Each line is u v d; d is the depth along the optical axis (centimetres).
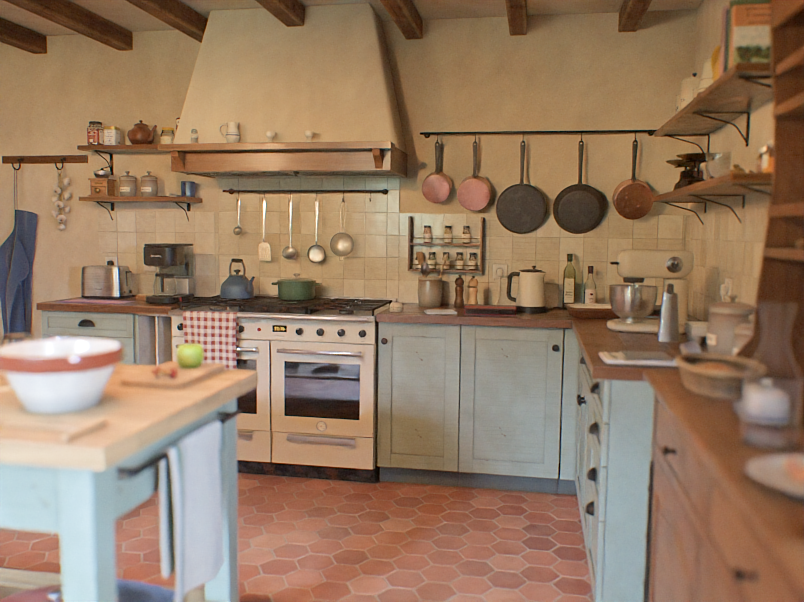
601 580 236.5
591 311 359.9
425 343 372.6
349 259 433.5
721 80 232.5
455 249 421.8
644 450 230.1
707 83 293.0
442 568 289.1
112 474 152.0
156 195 441.1
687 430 153.2
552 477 366.5
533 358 363.5
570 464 364.3
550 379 362.2
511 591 271.1
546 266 413.5
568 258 400.7
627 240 404.3
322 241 435.5
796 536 96.6
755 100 262.2
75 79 455.5
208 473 183.5
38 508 148.7
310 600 262.9
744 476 120.6
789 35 194.5
